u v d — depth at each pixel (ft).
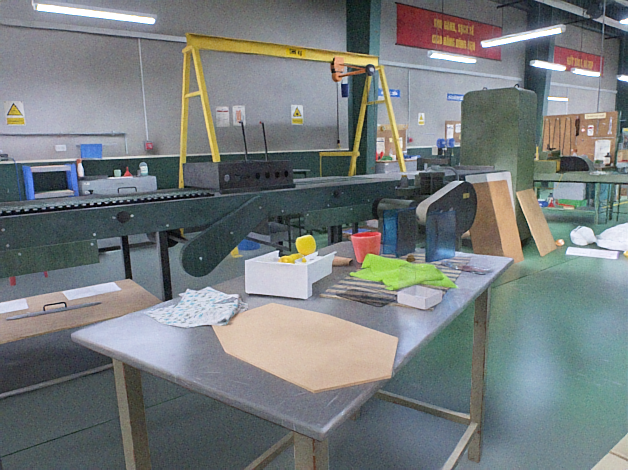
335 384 2.692
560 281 13.432
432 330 3.484
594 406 7.063
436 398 7.465
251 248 18.792
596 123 23.183
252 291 4.438
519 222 17.227
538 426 6.623
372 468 5.879
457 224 11.569
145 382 8.250
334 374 2.811
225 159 23.715
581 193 18.491
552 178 17.498
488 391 7.619
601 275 13.890
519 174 16.719
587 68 45.587
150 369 3.053
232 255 17.973
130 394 3.708
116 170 20.173
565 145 24.538
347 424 6.841
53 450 6.380
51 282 14.878
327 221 11.590
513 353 8.960
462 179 14.631
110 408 7.426
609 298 11.857
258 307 4.038
